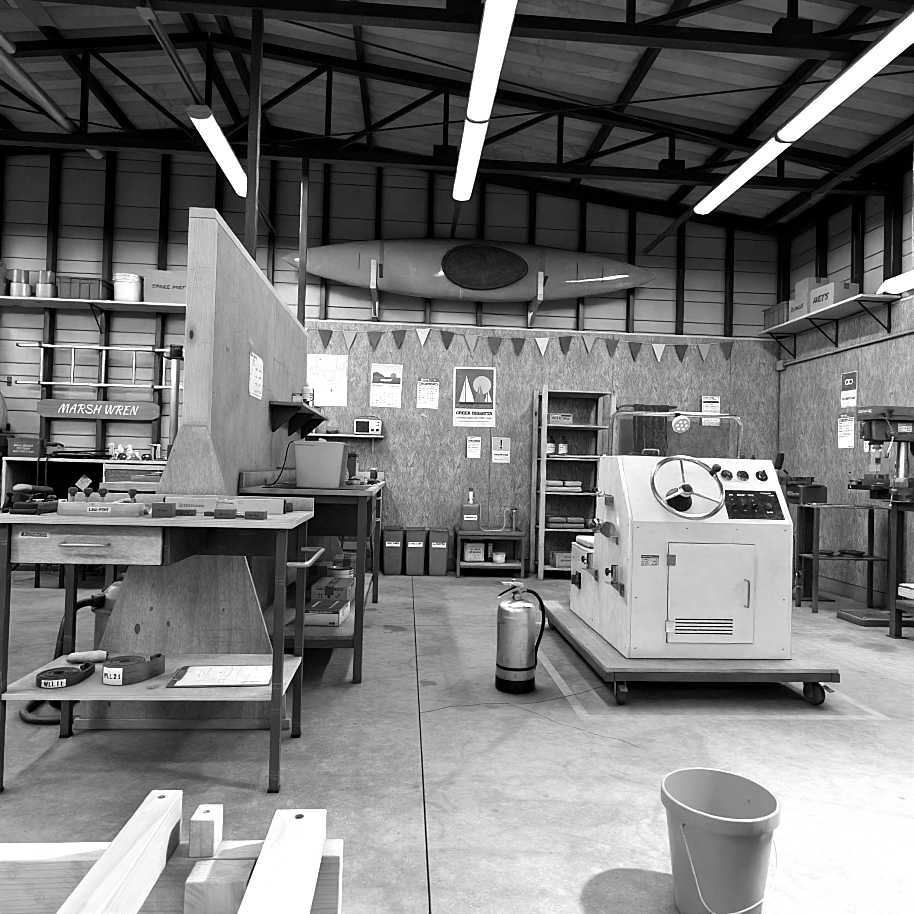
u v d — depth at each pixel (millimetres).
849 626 4678
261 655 2536
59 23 4942
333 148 5120
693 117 5346
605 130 5550
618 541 3254
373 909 1565
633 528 3105
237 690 2142
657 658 3101
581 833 1917
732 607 3119
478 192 6876
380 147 6777
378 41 5043
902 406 4788
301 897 683
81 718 2554
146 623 2576
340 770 2269
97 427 6457
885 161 5483
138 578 2577
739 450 3603
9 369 6503
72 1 3406
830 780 2295
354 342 6647
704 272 7020
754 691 3217
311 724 2660
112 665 2170
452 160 5160
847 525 5823
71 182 6573
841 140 5343
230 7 3418
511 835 1896
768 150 4516
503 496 6730
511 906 1589
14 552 2071
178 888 809
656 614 3107
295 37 5117
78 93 5853
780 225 6984
